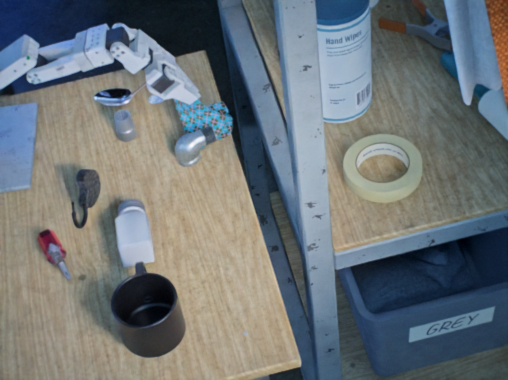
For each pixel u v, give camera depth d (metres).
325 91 1.529
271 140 1.590
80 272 1.447
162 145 1.591
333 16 1.422
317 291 1.495
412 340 1.845
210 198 1.511
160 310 1.384
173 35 2.981
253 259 1.430
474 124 1.550
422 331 1.825
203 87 1.666
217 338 1.352
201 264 1.434
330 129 1.575
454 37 0.946
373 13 1.739
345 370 1.971
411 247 1.466
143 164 1.569
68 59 1.451
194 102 1.555
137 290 1.362
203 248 1.452
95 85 1.696
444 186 1.478
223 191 1.517
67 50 1.474
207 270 1.426
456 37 0.946
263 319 1.364
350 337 2.017
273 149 1.578
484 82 0.988
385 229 1.439
